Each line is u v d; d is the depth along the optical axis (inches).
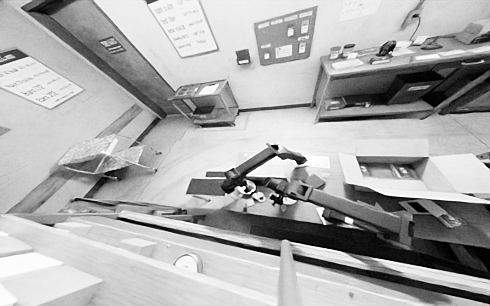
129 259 9.83
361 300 9.88
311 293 10.62
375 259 17.72
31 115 61.20
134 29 59.30
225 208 31.72
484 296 14.06
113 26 58.87
